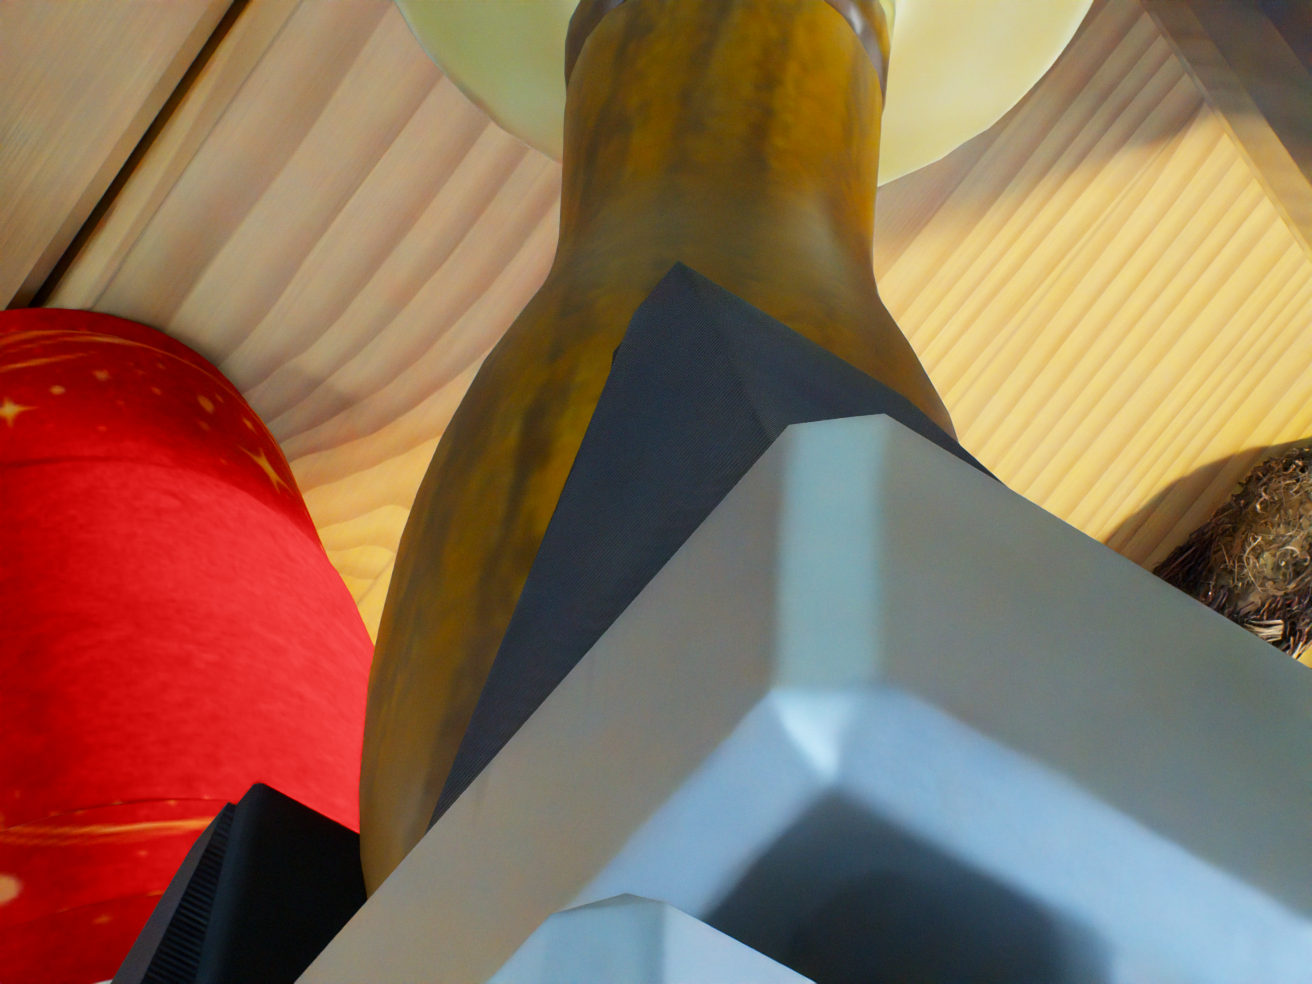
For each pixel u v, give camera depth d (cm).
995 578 7.7
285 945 14.2
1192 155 36.5
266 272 34.6
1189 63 31.3
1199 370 38.2
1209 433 38.7
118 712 28.3
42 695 28.5
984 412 37.8
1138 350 37.8
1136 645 7.9
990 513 7.9
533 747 8.3
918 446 7.9
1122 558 8.1
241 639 29.7
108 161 33.6
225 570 30.6
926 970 7.4
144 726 28.2
